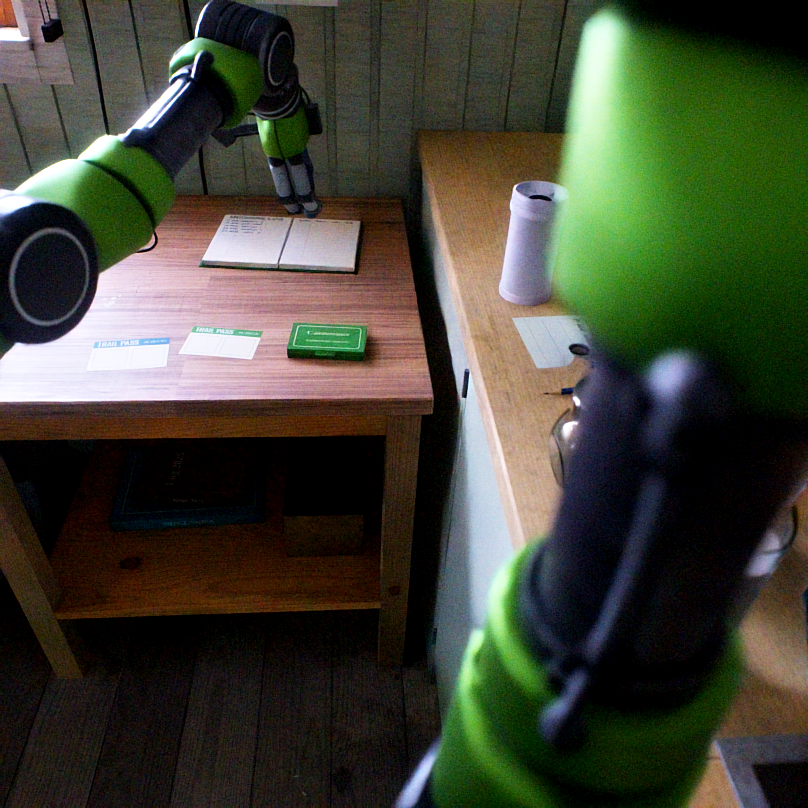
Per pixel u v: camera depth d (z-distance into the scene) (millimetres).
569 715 180
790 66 95
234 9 661
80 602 1288
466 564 962
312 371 995
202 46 630
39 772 1265
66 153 1404
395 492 1128
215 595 1313
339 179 1477
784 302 98
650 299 110
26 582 1205
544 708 194
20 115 1359
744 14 96
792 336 100
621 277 112
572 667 189
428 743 1338
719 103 99
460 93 1391
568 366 779
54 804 1226
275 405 946
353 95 1372
